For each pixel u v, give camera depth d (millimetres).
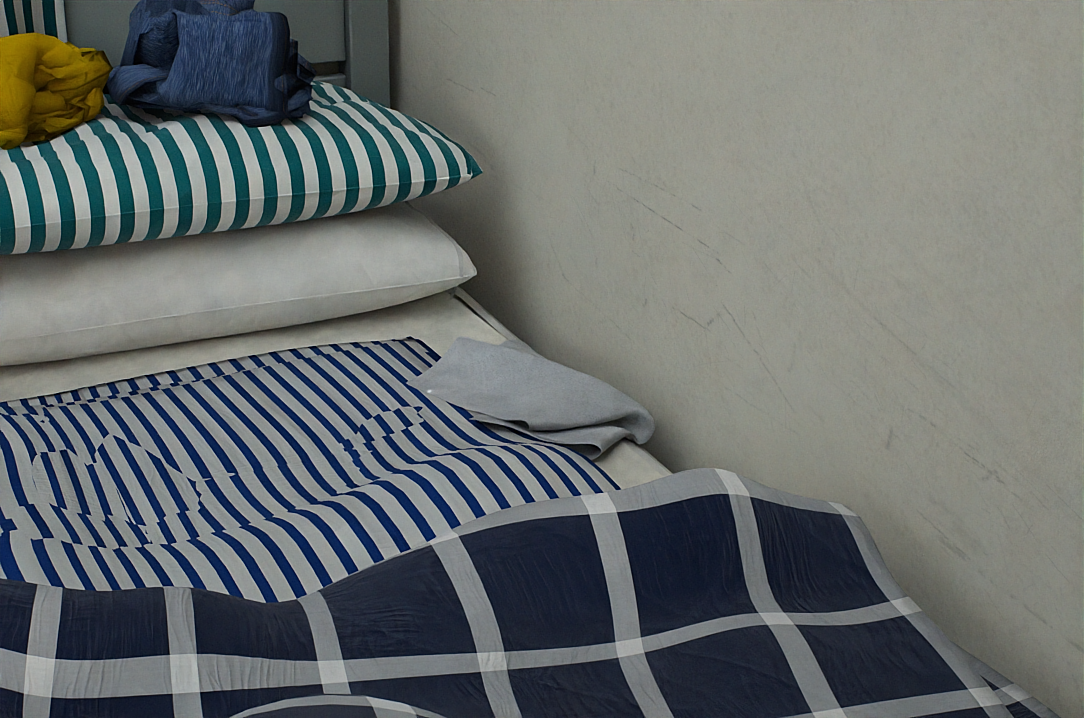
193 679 947
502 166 1780
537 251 1732
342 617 1024
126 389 1499
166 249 1570
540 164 1685
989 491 1087
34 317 1501
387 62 2005
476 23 1778
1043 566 1045
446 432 1413
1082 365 979
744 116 1297
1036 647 1065
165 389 1495
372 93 2013
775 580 1072
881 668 985
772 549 1084
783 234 1275
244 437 1402
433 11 1892
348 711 764
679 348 1471
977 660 1059
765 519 1096
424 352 1579
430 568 1069
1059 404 1005
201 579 1152
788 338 1295
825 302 1236
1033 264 1005
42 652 941
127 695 937
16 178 1441
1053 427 1014
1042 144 977
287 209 1567
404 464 1353
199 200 1514
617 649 1011
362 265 1615
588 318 1642
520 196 1748
